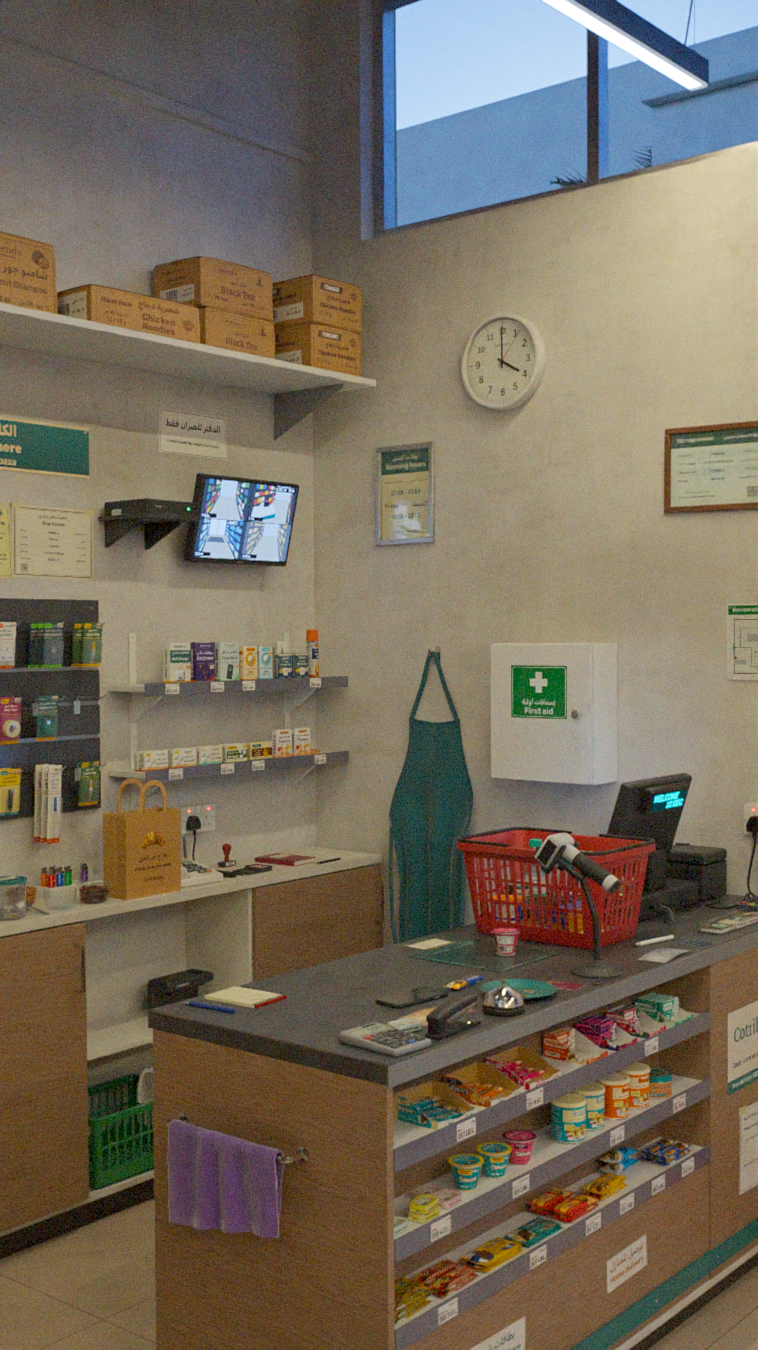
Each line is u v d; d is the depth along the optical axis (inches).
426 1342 104.00
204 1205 107.97
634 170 173.89
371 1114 100.85
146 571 180.47
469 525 187.12
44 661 164.08
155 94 179.35
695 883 157.47
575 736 170.55
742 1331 135.78
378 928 196.35
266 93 195.77
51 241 168.71
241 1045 108.75
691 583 167.48
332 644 202.47
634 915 142.50
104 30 174.34
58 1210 156.48
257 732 195.95
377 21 198.02
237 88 191.57
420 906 192.75
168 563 183.25
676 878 161.65
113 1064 176.78
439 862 190.14
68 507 171.06
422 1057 102.60
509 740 176.47
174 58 183.00
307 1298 105.15
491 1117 109.47
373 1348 101.29
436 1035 105.95
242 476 193.16
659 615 170.19
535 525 180.75
